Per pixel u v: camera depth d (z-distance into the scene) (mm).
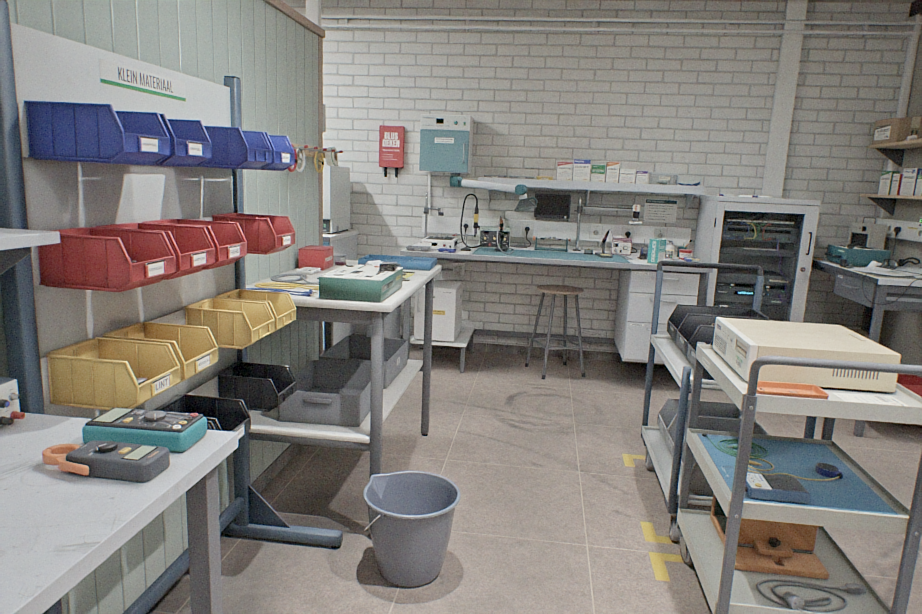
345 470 2814
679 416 2244
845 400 1635
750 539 1990
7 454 1030
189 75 1913
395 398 2625
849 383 1706
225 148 1667
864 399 1650
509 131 4547
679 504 2226
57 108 1181
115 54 1445
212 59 2037
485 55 4473
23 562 755
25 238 1054
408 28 4501
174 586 1987
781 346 1717
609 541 2340
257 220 1865
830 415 1597
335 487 2658
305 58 2789
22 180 1190
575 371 4444
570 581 2095
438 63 4522
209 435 1136
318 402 2288
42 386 1277
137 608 1647
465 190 4660
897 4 4094
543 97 4473
